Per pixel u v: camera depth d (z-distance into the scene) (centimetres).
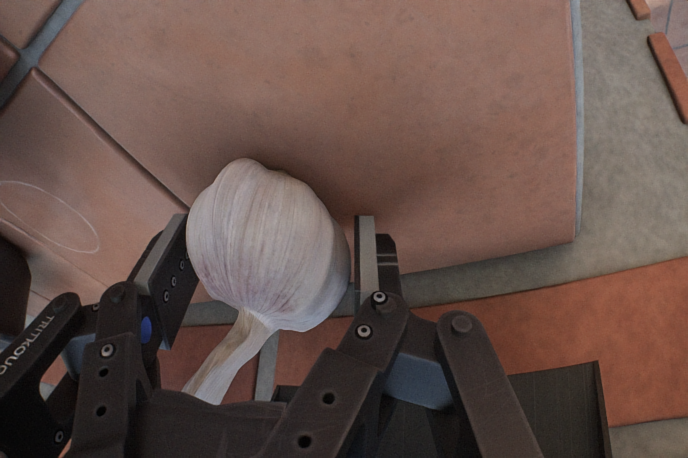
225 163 13.1
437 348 9.0
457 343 8.7
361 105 10.7
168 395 7.5
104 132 12.4
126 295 9.5
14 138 12.4
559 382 11.5
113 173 14.0
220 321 24.6
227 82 10.3
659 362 12.3
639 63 17.7
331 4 8.4
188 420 6.9
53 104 10.9
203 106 11.0
